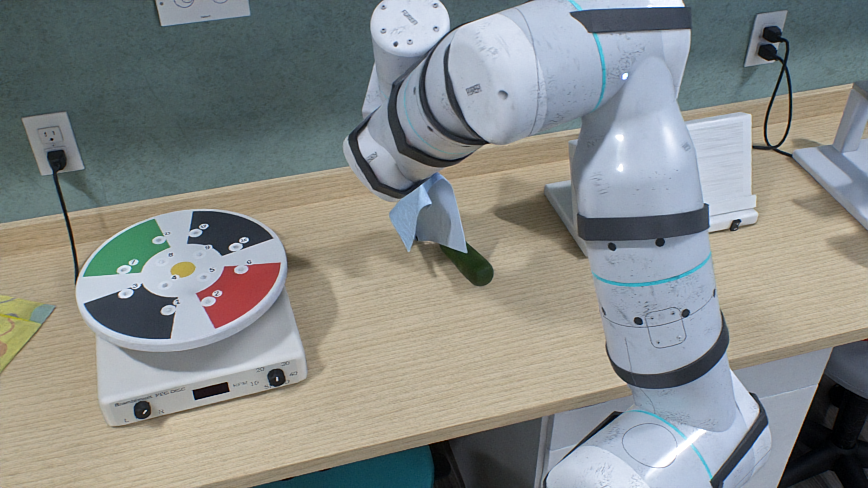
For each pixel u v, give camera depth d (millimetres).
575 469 762
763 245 1558
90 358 1348
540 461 1439
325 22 1464
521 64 643
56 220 1523
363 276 1496
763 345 1367
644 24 676
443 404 1276
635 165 692
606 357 1348
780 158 1775
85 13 1343
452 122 792
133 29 1379
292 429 1241
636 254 716
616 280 737
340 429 1241
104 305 1219
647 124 699
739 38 1735
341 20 1470
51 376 1320
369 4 1467
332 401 1281
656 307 732
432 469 1520
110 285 1252
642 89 692
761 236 1578
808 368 1463
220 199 1593
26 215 1523
